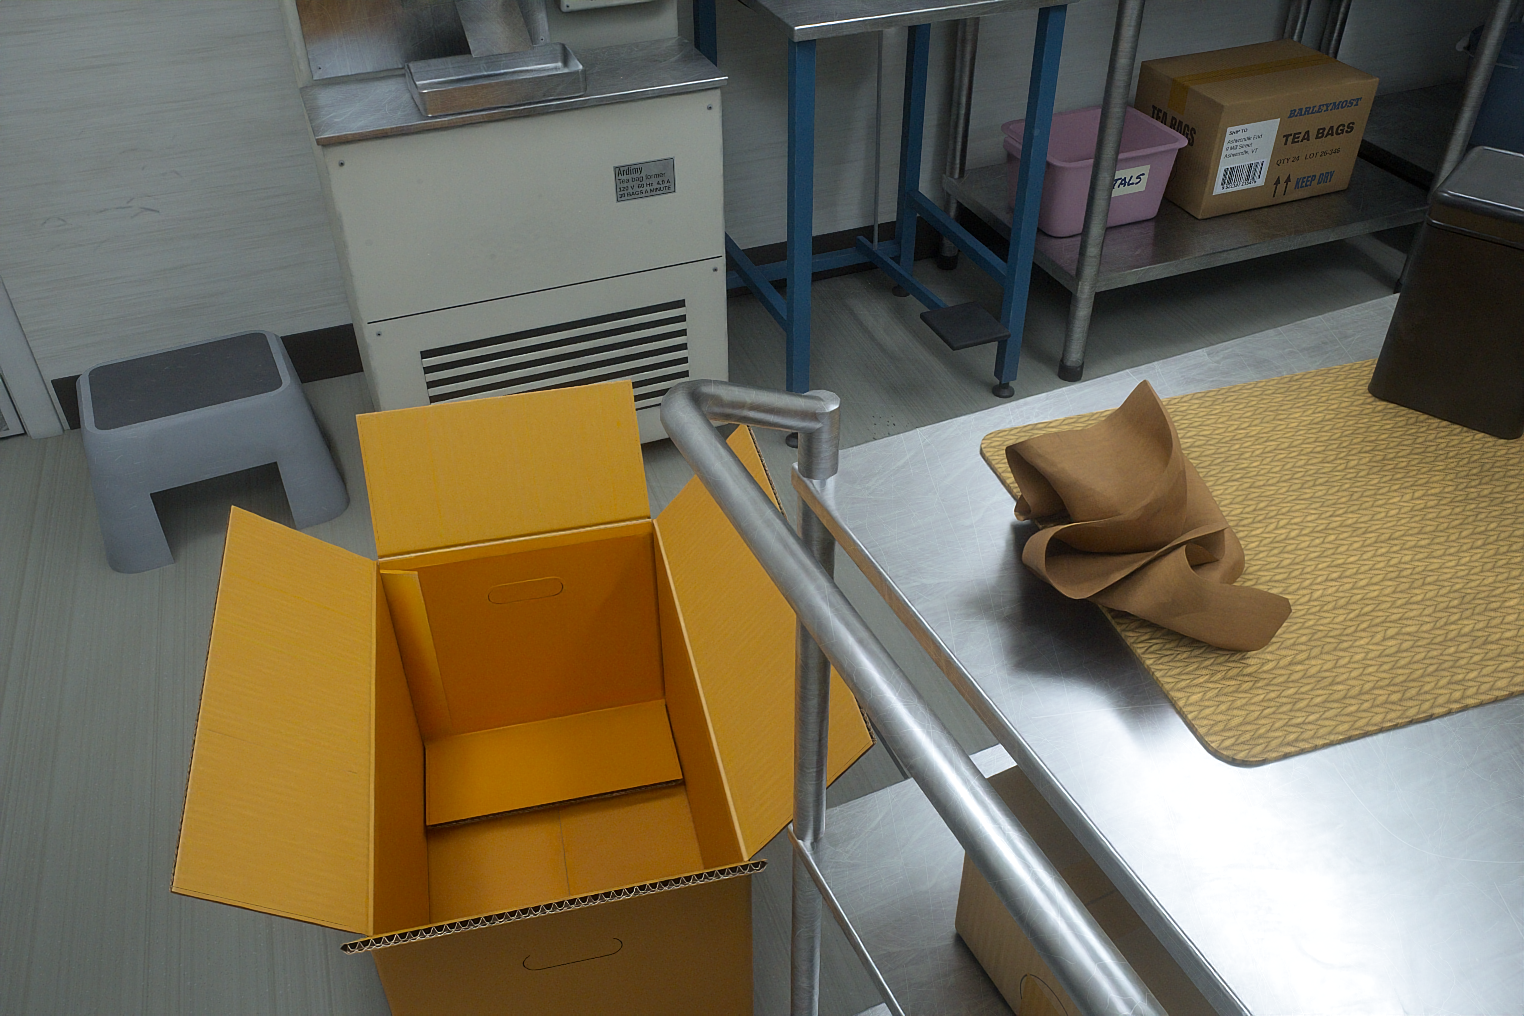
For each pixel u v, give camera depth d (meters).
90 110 1.932
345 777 1.164
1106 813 0.523
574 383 1.946
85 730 1.653
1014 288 2.127
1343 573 0.636
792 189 1.868
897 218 2.472
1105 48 2.557
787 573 0.518
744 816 1.138
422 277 1.757
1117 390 0.774
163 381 1.908
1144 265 2.227
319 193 2.133
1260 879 0.497
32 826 1.532
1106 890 0.694
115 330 2.135
